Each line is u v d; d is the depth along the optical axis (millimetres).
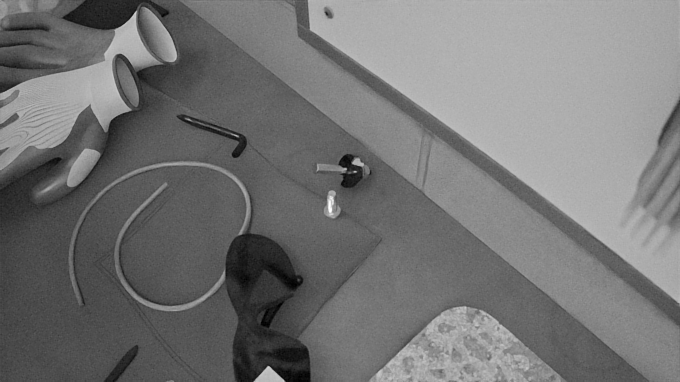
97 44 521
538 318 378
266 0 468
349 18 358
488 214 394
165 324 381
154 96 525
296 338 374
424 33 310
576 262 343
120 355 366
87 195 453
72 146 434
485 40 276
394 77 358
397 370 355
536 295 390
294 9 441
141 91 488
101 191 451
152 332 377
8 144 413
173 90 531
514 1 246
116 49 497
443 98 331
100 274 406
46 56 517
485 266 406
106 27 596
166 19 606
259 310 352
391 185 455
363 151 477
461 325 374
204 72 546
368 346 371
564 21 230
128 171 468
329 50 397
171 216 439
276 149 481
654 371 334
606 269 323
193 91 529
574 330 371
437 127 349
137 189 456
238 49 566
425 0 293
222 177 462
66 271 408
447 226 429
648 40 202
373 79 375
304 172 465
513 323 377
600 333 362
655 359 327
